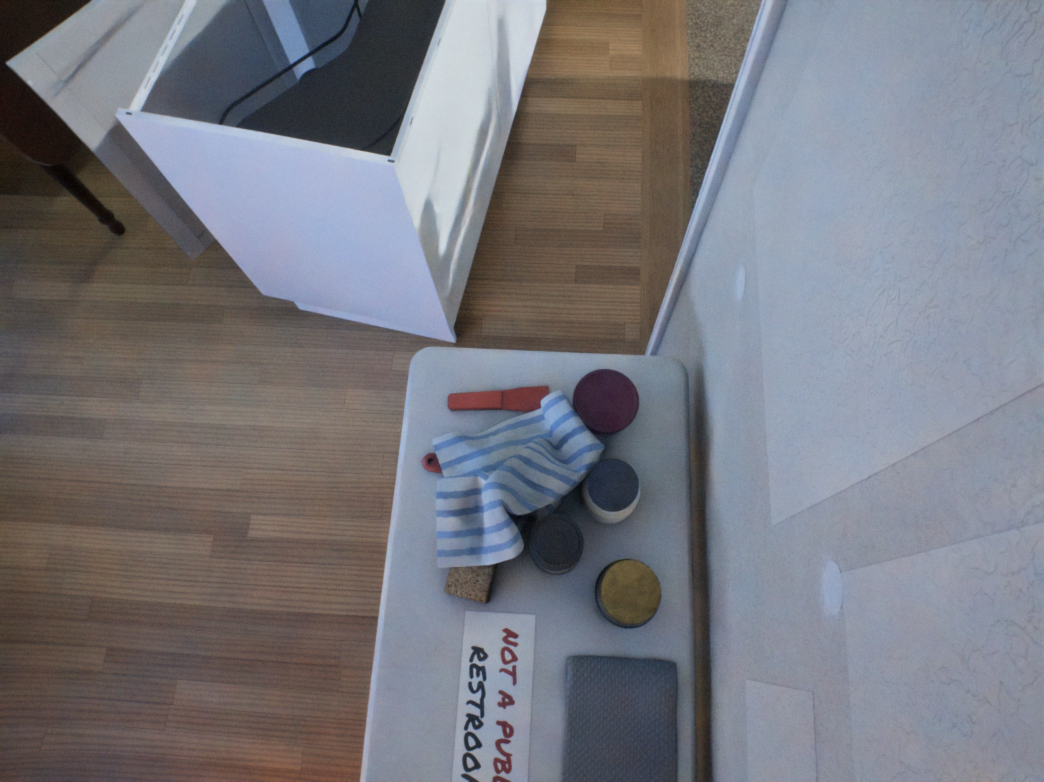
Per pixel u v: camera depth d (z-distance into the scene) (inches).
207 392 75.11
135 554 69.68
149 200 67.48
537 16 83.59
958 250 15.54
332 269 65.22
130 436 73.71
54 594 68.55
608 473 37.91
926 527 16.48
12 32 60.71
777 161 29.82
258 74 69.36
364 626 66.99
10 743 64.38
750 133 34.64
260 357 76.30
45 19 64.03
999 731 13.34
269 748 63.66
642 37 89.34
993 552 13.77
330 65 62.88
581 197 81.94
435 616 39.26
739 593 33.02
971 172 15.09
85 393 75.43
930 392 16.56
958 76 15.72
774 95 30.69
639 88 86.79
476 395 42.95
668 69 87.35
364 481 71.55
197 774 63.04
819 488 23.43
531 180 82.86
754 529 30.94
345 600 67.80
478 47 61.54
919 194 17.42
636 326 76.45
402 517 41.09
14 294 79.61
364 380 75.14
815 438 23.98
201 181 55.53
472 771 36.64
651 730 36.94
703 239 45.39
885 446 18.79
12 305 79.16
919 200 17.42
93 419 74.43
